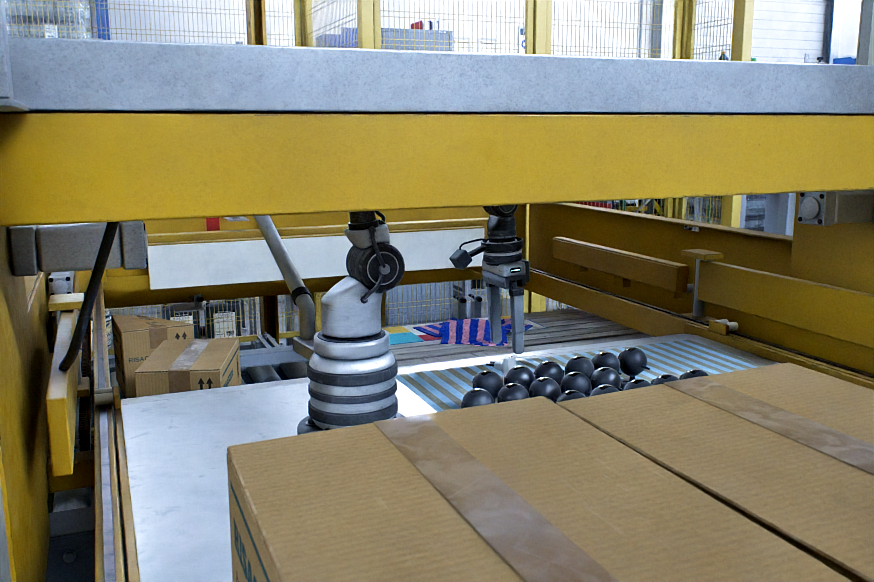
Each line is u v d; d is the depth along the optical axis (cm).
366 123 101.2
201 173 94.9
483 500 56.7
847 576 48.3
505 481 59.8
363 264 122.6
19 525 95.7
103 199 91.5
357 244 123.6
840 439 67.5
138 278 287.2
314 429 128.0
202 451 131.7
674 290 222.9
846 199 162.0
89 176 90.5
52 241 109.8
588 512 54.9
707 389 80.5
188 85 92.2
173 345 214.8
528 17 359.5
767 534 51.8
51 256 110.1
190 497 115.2
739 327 238.5
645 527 52.9
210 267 252.8
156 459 128.6
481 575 47.5
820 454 64.8
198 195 95.2
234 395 159.4
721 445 67.0
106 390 148.1
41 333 152.9
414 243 276.6
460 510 55.3
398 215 319.2
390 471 62.0
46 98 87.2
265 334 288.4
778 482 59.9
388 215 317.6
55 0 777.8
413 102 102.4
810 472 61.6
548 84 109.0
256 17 306.2
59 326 142.8
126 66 89.5
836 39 1201.0
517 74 107.1
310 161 99.4
